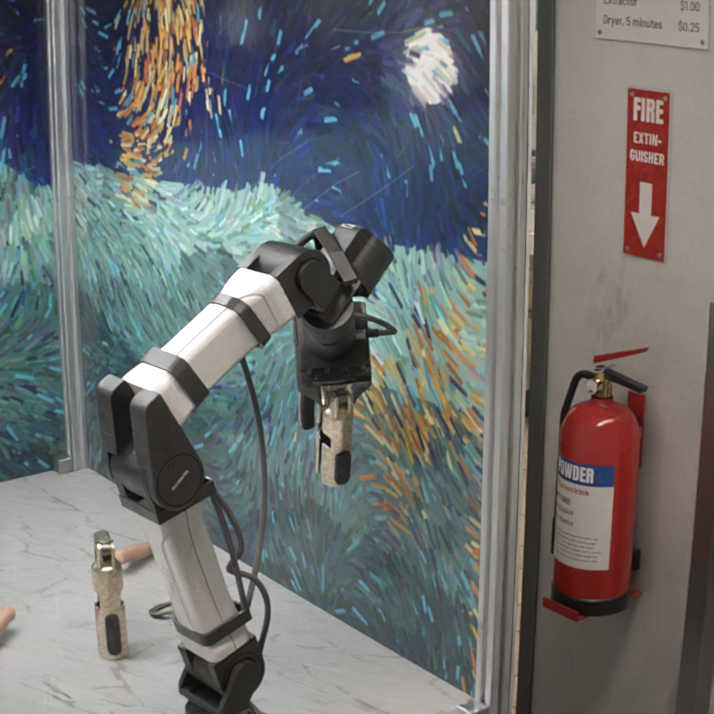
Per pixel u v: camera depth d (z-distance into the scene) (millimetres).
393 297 1771
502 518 1641
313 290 1517
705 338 2488
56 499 2419
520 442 1631
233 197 2022
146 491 1436
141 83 2178
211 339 1460
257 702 1772
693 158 2436
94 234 2388
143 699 1774
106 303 2395
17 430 2490
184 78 2074
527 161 1541
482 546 1669
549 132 2684
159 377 1430
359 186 1786
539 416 2845
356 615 1958
